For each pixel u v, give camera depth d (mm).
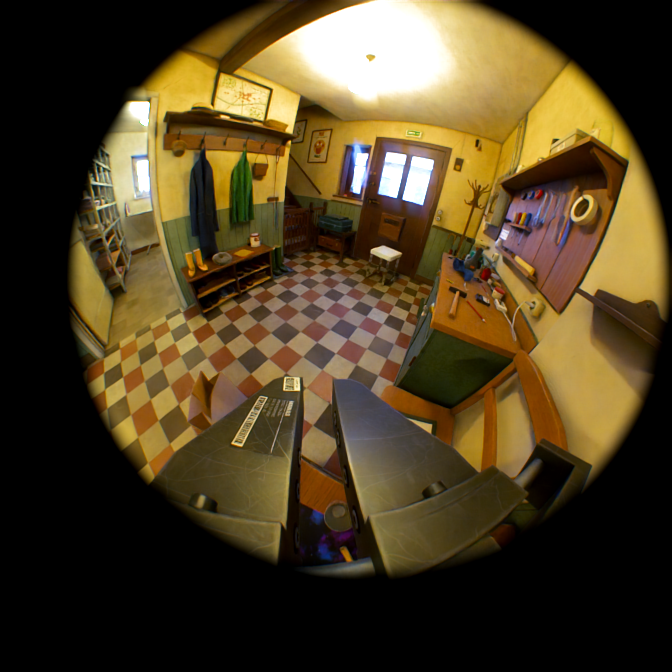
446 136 1763
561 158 292
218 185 1167
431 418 604
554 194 453
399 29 359
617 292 143
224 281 1442
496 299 804
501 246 1104
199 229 1126
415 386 797
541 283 514
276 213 2019
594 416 99
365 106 1599
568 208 354
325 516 118
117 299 780
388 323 1823
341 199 2865
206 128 748
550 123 430
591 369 159
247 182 1370
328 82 1062
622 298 124
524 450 207
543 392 237
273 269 2184
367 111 1748
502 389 463
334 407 68
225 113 795
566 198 388
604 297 174
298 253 2917
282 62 660
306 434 749
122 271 997
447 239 2399
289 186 3219
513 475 176
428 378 734
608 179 153
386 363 1367
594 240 247
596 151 142
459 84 761
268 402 51
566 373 226
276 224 2104
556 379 250
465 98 924
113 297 756
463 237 2086
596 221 236
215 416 424
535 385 276
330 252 3211
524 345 499
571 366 220
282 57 597
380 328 1734
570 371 216
